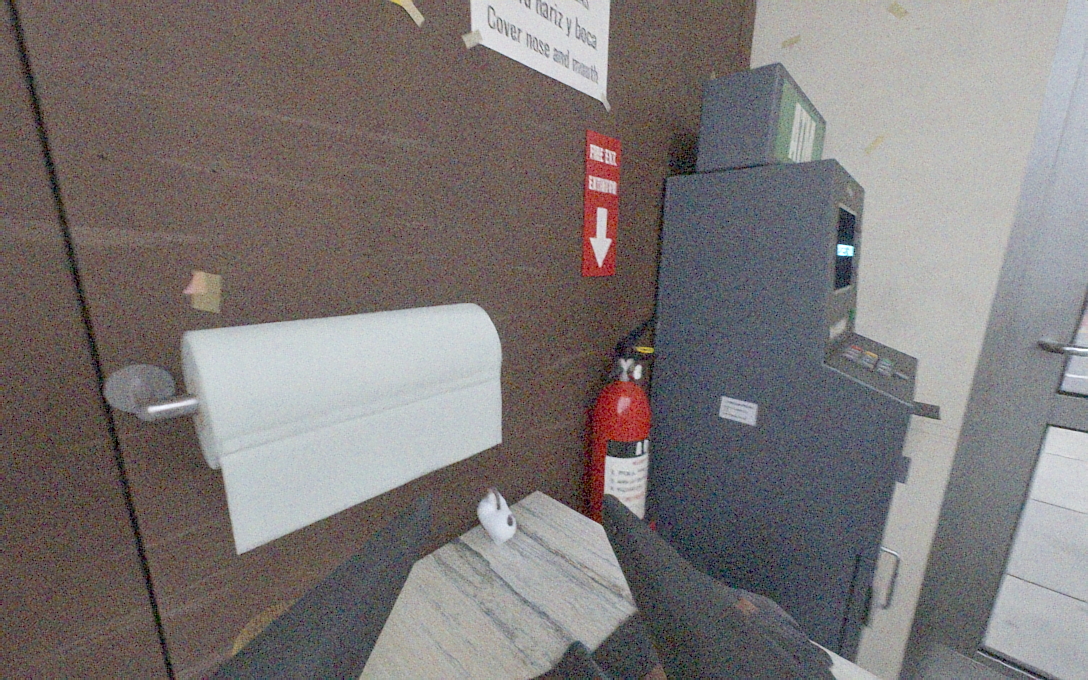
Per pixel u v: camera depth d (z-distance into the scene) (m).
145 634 0.356
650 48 0.772
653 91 0.803
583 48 0.638
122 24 0.292
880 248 1.006
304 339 0.317
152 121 0.311
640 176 0.816
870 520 0.714
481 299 0.570
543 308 0.667
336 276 0.425
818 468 0.756
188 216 0.334
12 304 0.276
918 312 0.977
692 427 0.913
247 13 0.341
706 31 0.920
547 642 0.437
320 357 0.318
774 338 0.773
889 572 1.095
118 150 0.300
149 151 0.312
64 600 0.317
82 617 0.325
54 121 0.277
